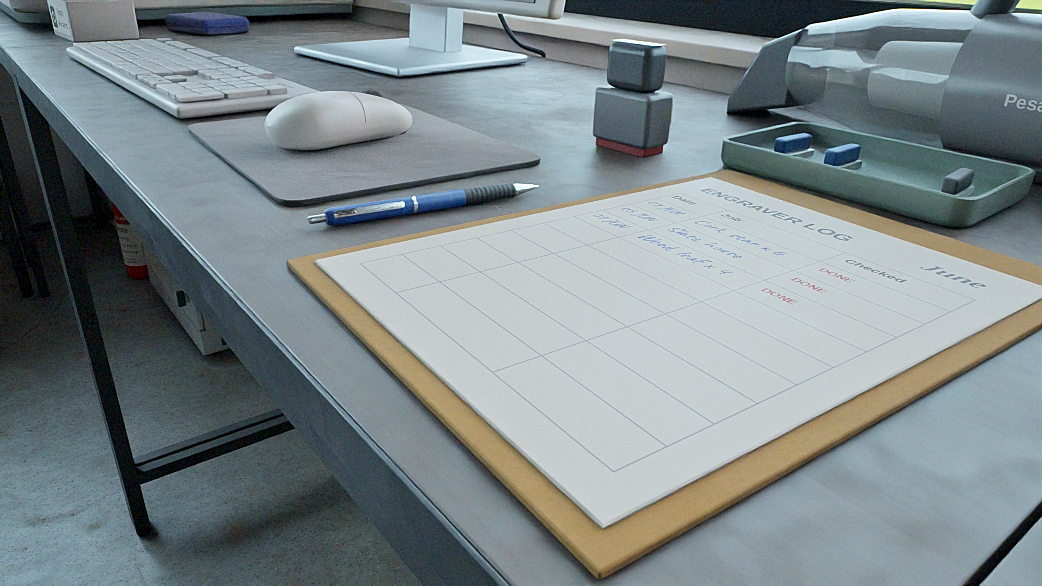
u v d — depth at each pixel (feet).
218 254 1.156
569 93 2.510
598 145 1.849
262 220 1.300
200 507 4.599
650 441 0.718
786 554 0.608
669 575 0.585
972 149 1.715
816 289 1.054
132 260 7.516
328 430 0.825
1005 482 0.698
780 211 1.369
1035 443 0.756
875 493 0.680
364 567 4.192
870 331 0.940
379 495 0.744
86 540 4.320
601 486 0.656
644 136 1.724
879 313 0.988
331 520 4.527
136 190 1.442
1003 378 0.872
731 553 0.608
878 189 1.420
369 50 3.092
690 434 0.730
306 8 4.529
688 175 1.629
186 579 4.078
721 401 0.785
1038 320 0.990
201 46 3.379
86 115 2.027
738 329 0.936
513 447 0.711
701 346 0.893
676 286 1.051
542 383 0.809
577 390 0.798
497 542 0.613
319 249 1.185
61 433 5.243
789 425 0.748
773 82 2.096
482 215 1.353
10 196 7.514
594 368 0.840
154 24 4.193
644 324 0.942
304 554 4.269
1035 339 0.965
